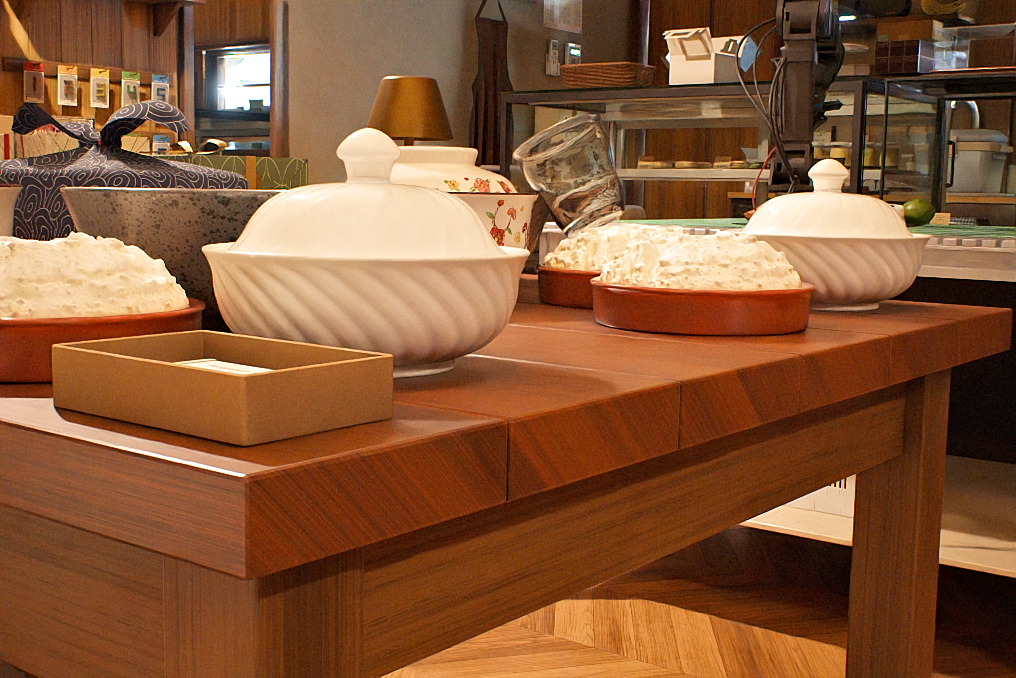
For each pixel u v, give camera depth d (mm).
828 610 2559
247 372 498
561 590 618
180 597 464
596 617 2492
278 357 516
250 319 564
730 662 2266
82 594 533
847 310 960
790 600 2618
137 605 509
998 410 3056
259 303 556
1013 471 2813
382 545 510
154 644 504
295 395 439
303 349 507
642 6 6018
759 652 2318
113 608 520
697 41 3572
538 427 501
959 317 926
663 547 695
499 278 580
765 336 780
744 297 771
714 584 2715
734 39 3605
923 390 969
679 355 682
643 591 2659
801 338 773
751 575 2784
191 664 463
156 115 1010
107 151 1023
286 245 559
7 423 463
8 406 492
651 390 569
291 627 451
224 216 685
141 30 3855
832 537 2250
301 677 457
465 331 571
